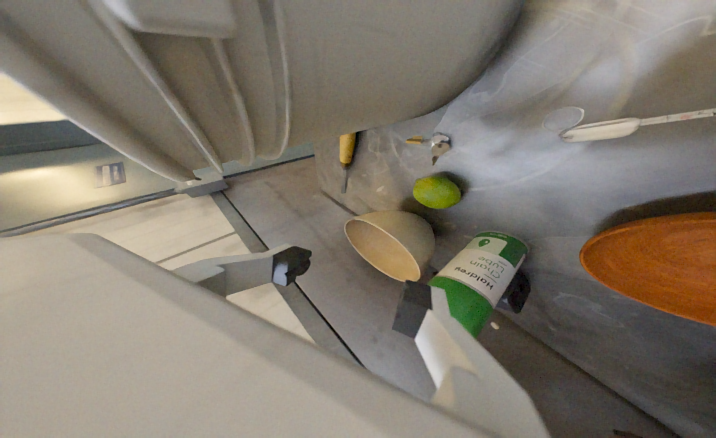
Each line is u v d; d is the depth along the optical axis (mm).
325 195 627
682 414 224
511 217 226
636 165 137
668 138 121
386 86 108
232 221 507
